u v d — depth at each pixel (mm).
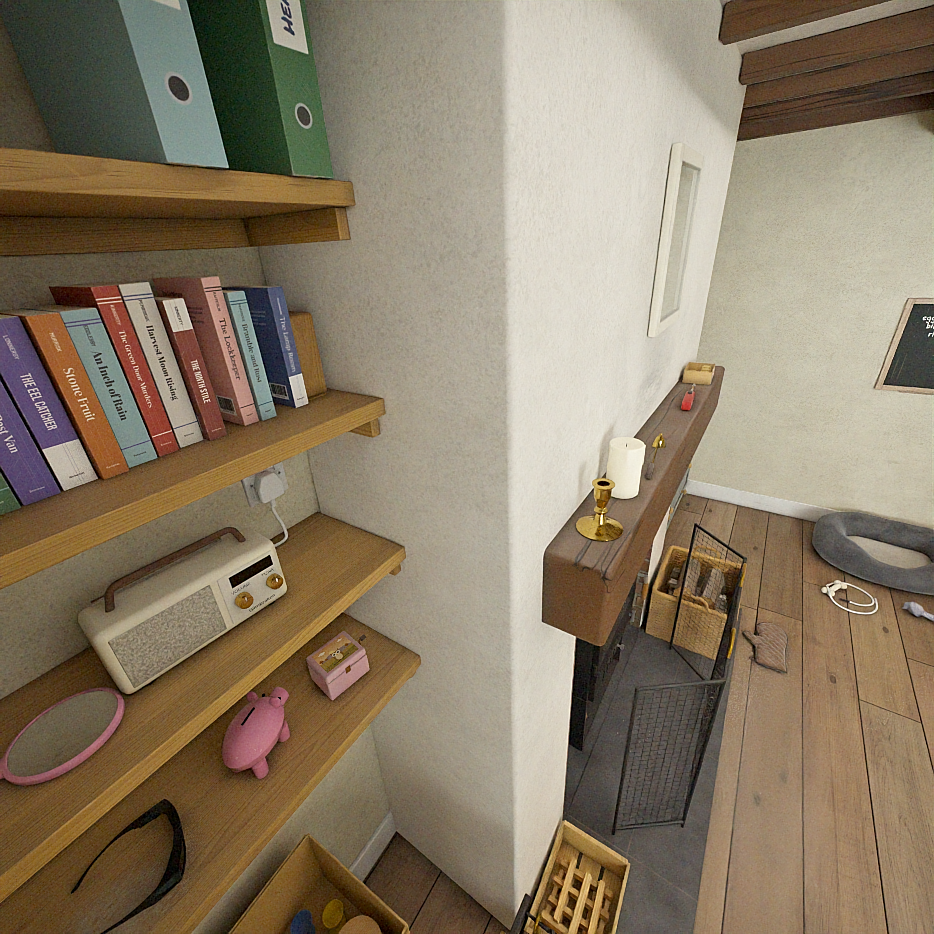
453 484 716
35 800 489
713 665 2090
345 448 842
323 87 563
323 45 540
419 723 1132
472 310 569
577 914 1308
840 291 2535
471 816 1175
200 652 654
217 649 657
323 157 540
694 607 2048
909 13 1171
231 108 529
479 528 722
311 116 517
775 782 1655
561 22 495
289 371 678
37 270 550
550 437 725
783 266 2629
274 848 1107
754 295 2758
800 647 2167
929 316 2375
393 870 1484
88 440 486
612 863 1411
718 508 3265
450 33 456
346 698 904
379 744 1342
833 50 1263
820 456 2899
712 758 1728
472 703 949
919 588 2382
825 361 2694
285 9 471
